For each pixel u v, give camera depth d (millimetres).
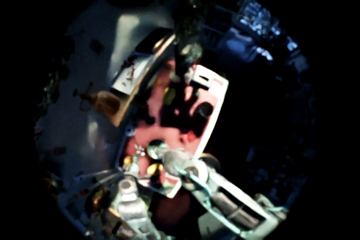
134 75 282
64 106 110
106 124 353
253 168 943
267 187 414
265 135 1182
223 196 103
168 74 540
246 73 1270
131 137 524
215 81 527
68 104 124
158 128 521
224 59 1300
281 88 749
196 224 1098
